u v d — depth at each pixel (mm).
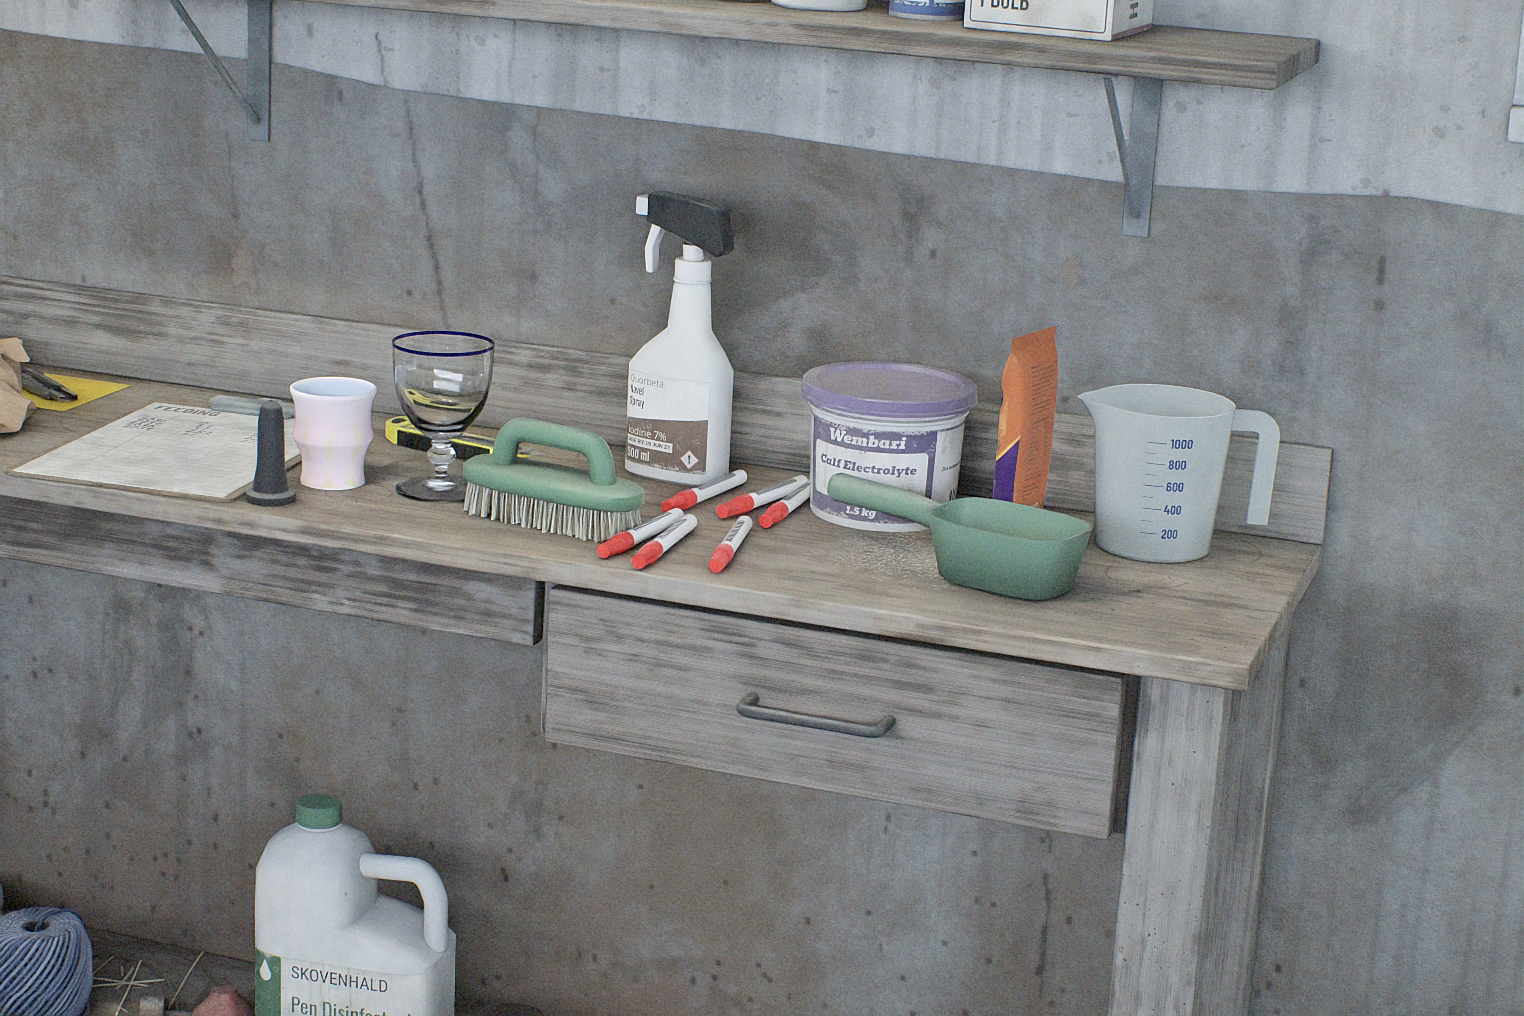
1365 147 2488
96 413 2799
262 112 2837
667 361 2624
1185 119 2535
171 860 3106
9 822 3169
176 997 2988
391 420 2763
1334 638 2603
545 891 2954
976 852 2777
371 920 2782
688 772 2863
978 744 2319
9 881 3189
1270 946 2698
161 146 2892
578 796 2912
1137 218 2564
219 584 2550
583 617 2413
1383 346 2523
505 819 2949
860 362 2631
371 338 2839
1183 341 2583
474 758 2943
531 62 2734
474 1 2489
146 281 2937
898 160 2633
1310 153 2505
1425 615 2569
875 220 2654
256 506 2512
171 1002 2976
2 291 2974
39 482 2562
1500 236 2465
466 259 2807
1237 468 2572
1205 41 2400
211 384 2915
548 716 2448
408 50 2775
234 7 2828
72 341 2959
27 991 2880
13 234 2978
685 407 2625
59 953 2887
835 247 2674
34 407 2725
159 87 2876
